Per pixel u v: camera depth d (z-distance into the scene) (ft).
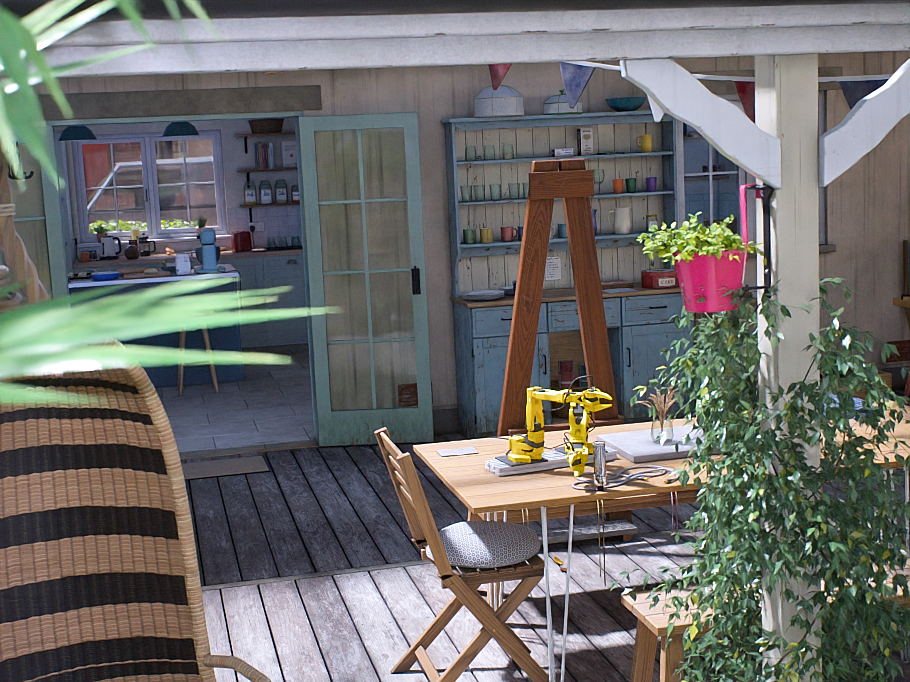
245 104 25.853
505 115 26.033
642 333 26.911
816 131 9.669
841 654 9.763
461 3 8.289
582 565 18.783
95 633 9.674
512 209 27.372
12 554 9.501
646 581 10.439
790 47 9.368
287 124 42.281
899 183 29.468
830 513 9.684
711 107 9.366
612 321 26.722
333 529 21.143
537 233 19.339
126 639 9.625
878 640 9.709
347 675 15.251
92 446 9.341
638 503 17.009
